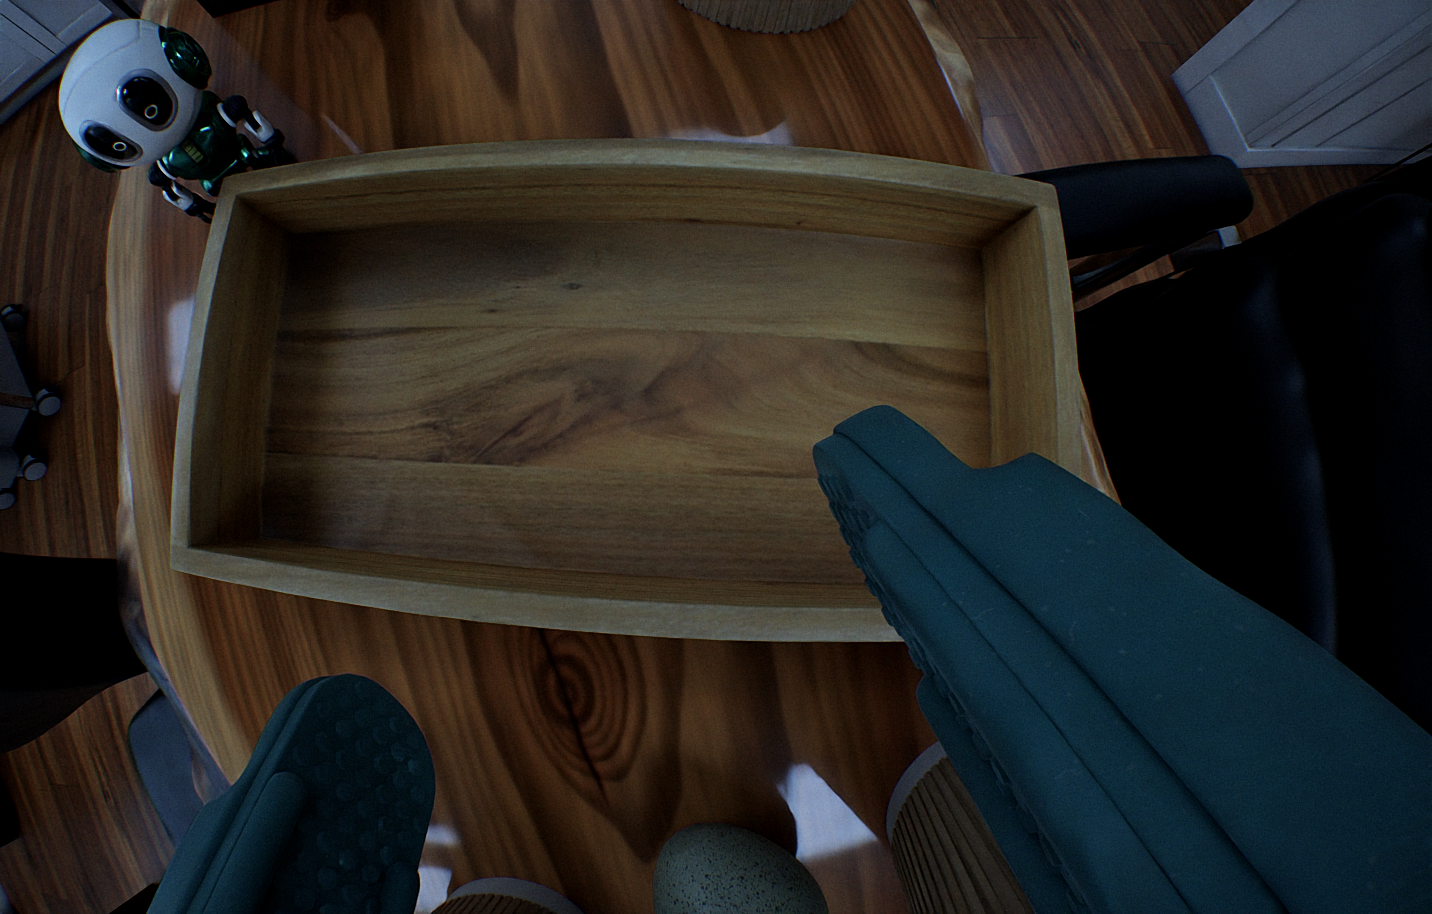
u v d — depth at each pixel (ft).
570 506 0.657
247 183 0.576
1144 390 1.589
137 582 0.718
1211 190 0.930
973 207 0.557
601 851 0.649
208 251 0.570
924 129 0.715
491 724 0.672
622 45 0.750
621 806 0.654
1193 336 1.189
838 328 0.659
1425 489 0.605
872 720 0.648
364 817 0.211
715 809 0.647
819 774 0.645
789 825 0.640
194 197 0.640
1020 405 0.575
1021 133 3.274
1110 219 0.934
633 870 0.644
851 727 0.648
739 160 0.543
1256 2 2.153
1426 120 2.044
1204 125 3.140
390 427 0.677
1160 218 0.936
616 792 0.656
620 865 0.645
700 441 0.655
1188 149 3.199
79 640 0.877
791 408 0.653
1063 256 0.517
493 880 0.640
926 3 0.750
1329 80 1.885
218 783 0.693
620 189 0.604
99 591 1.017
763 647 0.665
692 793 0.651
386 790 0.231
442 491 0.666
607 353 0.670
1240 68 2.588
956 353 0.649
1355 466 0.791
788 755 0.650
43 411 3.335
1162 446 1.551
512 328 0.679
